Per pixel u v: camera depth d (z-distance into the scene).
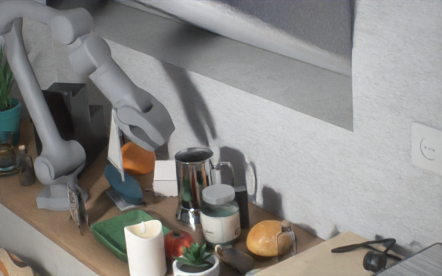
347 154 1.947
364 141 1.894
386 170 1.868
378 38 1.780
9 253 2.218
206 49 2.466
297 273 1.777
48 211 2.302
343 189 1.990
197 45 2.502
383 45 1.775
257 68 2.304
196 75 2.307
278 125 2.104
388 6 1.736
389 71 1.782
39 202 2.312
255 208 2.239
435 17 1.655
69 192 2.187
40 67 2.885
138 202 2.237
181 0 1.727
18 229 2.491
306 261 1.813
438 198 1.777
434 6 1.650
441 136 1.713
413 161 1.788
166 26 2.680
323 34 1.792
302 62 2.320
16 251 2.551
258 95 2.138
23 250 2.507
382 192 1.896
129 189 2.258
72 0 3.015
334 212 2.036
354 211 1.982
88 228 2.208
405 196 1.847
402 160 1.824
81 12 2.107
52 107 2.391
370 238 1.966
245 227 2.154
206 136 2.350
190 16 2.178
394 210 1.883
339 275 1.760
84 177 2.463
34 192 2.403
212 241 2.068
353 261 1.801
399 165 1.835
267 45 2.203
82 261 2.100
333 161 1.989
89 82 2.765
